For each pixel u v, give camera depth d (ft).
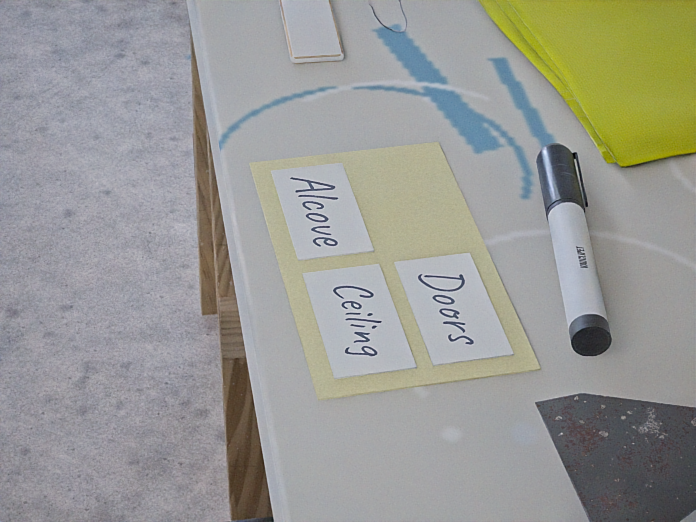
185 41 7.710
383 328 2.317
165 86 7.405
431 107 2.772
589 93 2.765
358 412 2.194
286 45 2.921
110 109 7.253
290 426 2.171
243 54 2.896
